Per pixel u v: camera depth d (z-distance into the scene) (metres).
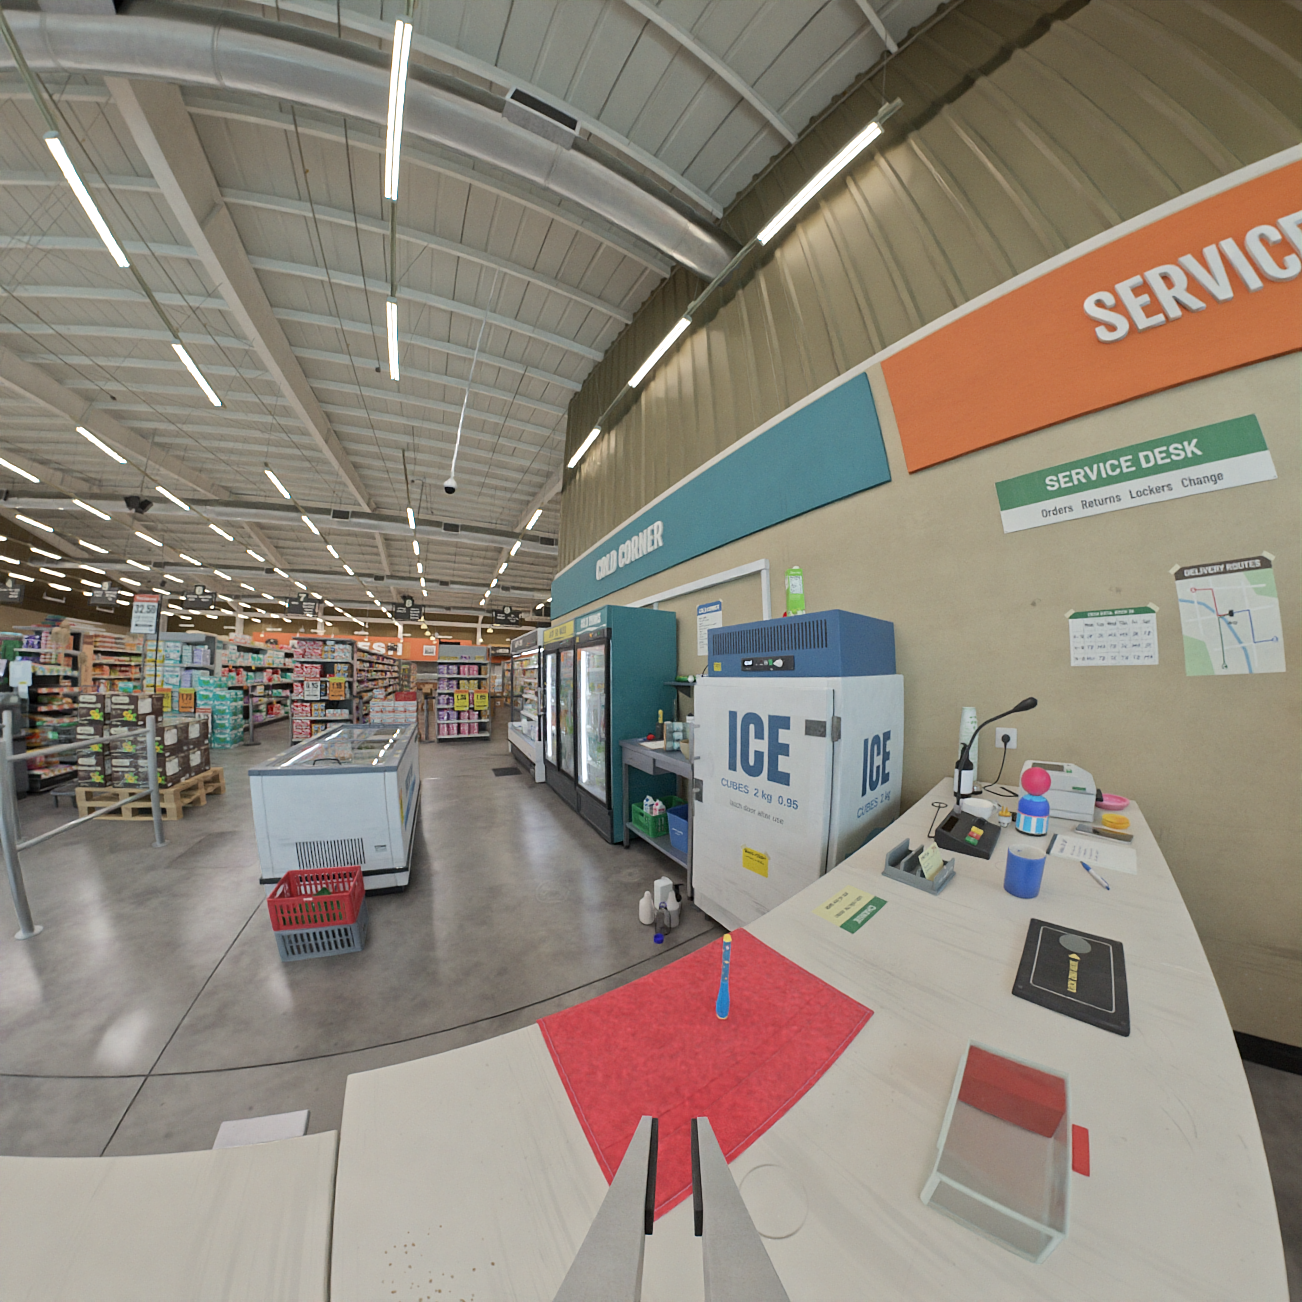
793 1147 0.202
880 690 1.360
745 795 1.452
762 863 1.339
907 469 1.491
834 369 1.869
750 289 2.432
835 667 1.247
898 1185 0.144
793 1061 0.301
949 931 0.475
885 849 0.819
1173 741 0.654
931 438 1.371
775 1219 0.140
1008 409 1.065
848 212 1.575
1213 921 0.441
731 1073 0.295
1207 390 0.480
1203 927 0.461
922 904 0.568
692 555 2.988
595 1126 0.233
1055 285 0.785
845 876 0.722
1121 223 0.520
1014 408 1.044
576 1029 0.361
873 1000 0.374
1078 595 0.938
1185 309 0.450
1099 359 0.738
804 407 1.995
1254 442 0.397
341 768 1.654
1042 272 0.825
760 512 2.346
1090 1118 0.126
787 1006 0.388
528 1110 0.246
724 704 1.593
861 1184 0.154
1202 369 0.467
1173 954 0.239
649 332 3.958
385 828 1.753
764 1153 0.201
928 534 1.451
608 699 2.735
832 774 1.173
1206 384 0.478
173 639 3.882
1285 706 0.378
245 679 5.682
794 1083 0.272
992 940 0.423
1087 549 0.902
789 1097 0.256
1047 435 0.972
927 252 1.245
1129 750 0.770
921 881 0.619
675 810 2.363
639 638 2.915
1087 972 0.282
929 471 1.421
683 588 3.049
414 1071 0.265
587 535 5.342
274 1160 0.122
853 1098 0.242
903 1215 0.119
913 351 1.375
